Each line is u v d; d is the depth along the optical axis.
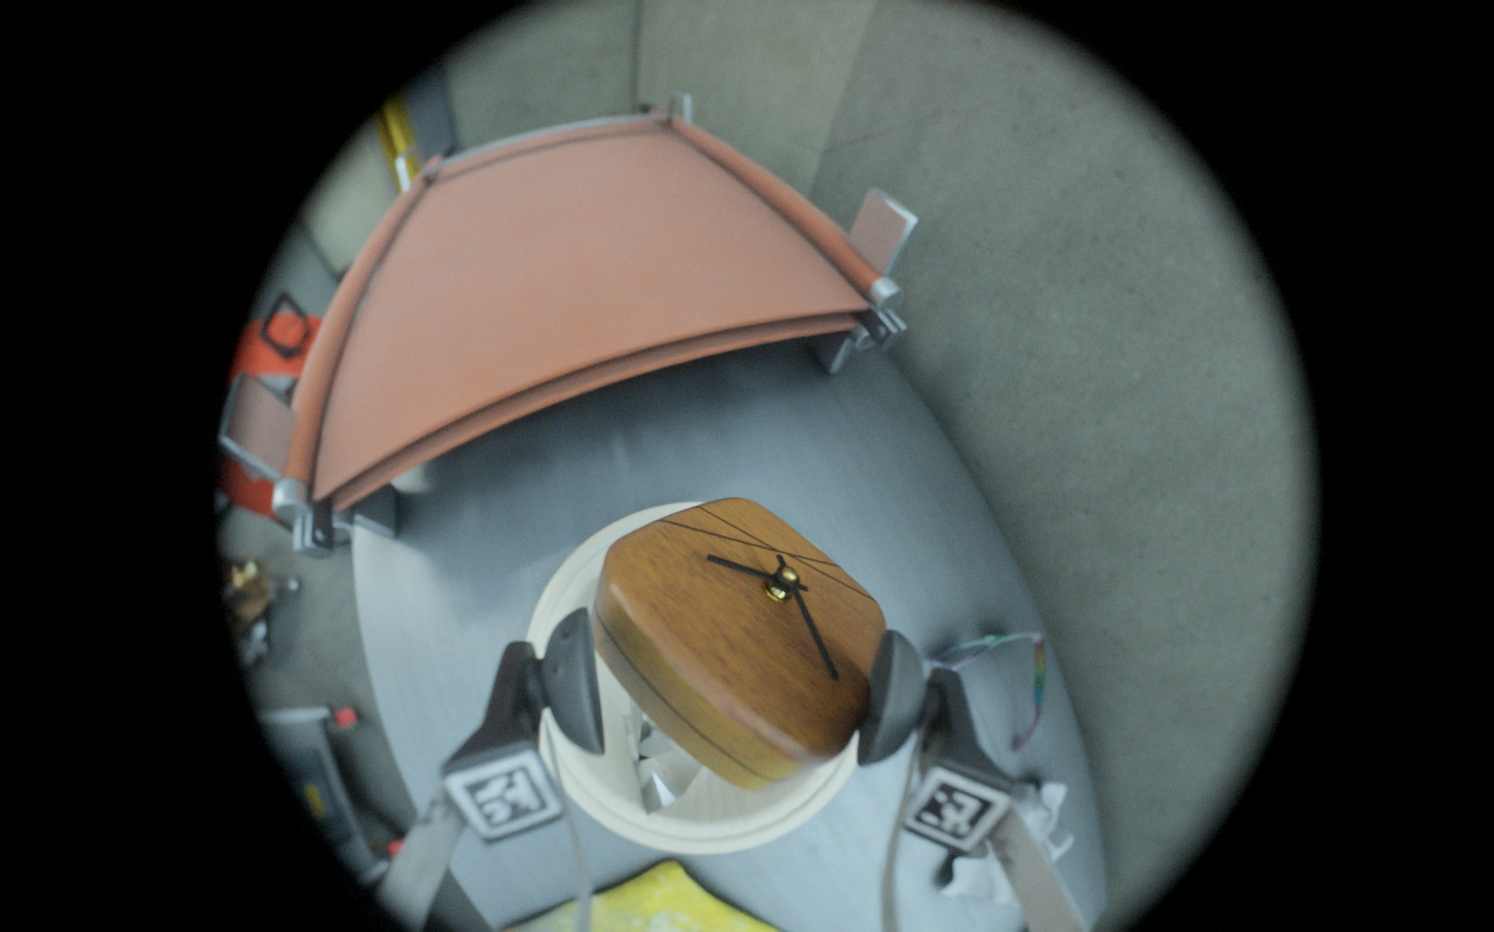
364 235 0.558
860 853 0.203
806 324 0.268
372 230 0.573
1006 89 0.129
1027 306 0.256
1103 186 0.126
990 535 0.348
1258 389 0.080
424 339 0.165
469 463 0.251
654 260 0.233
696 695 0.077
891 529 0.321
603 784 0.156
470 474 0.249
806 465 0.325
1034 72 0.096
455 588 0.213
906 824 0.052
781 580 0.111
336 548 0.633
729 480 0.303
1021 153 0.167
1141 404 0.188
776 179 0.297
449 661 0.191
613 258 0.226
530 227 0.229
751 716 0.075
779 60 0.289
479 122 0.537
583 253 0.223
